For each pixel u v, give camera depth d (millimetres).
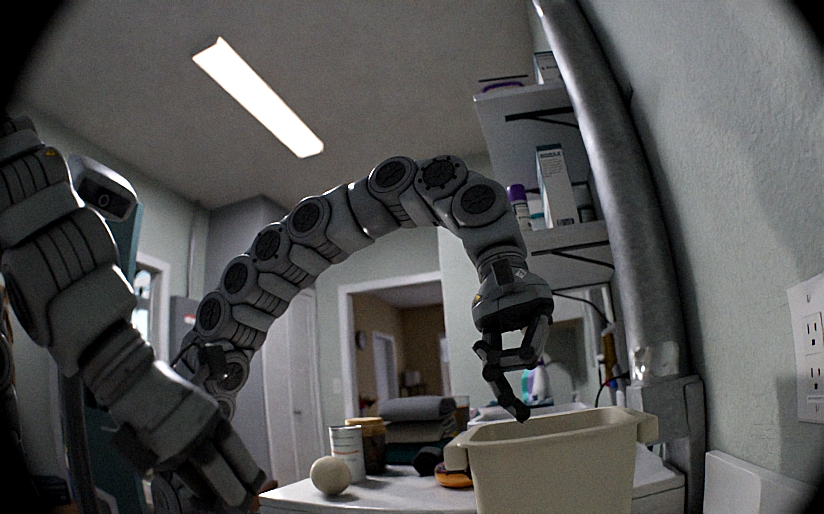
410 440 954
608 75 683
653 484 473
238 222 3215
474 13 1670
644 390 533
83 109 1695
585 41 705
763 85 244
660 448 722
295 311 3488
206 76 1815
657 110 545
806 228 229
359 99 2252
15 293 147
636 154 631
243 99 1993
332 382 3613
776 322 294
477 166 2939
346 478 654
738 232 367
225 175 2846
